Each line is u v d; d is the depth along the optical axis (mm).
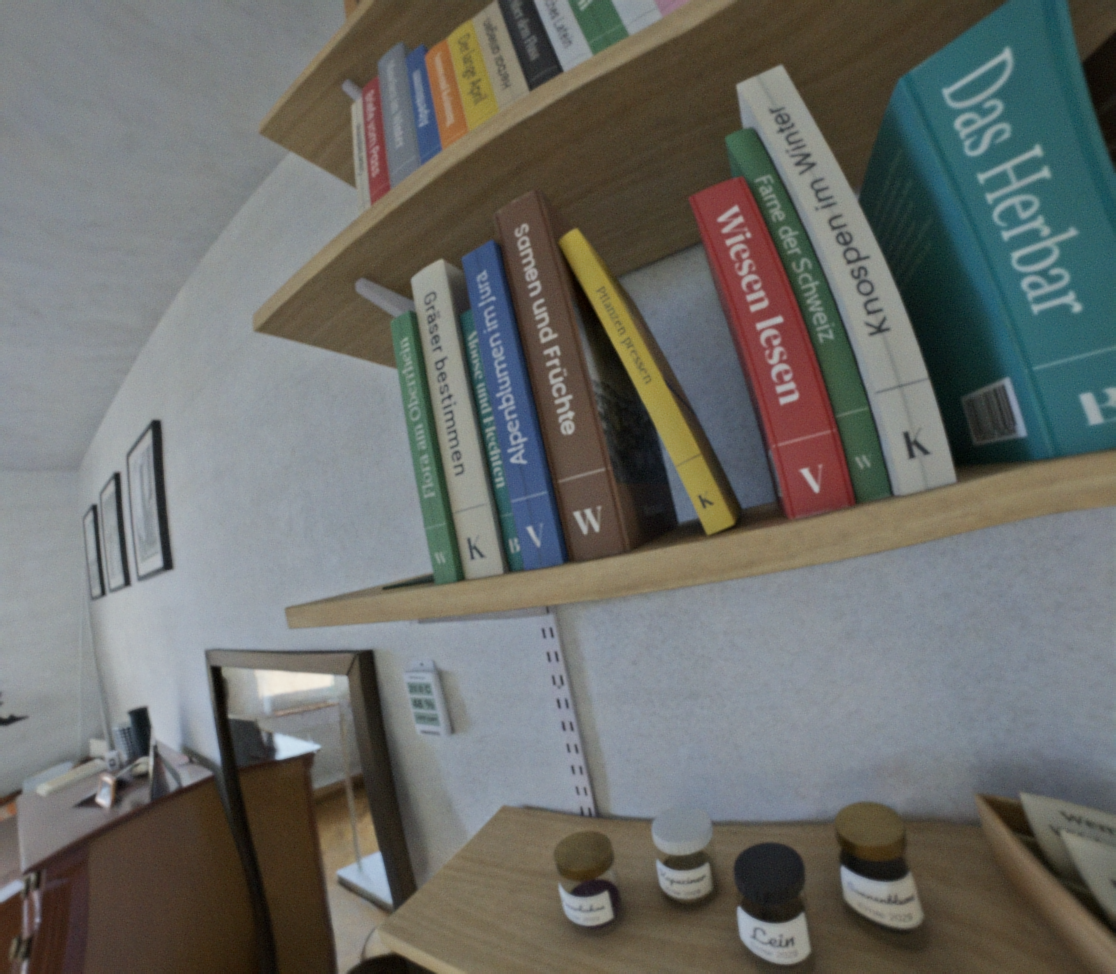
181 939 877
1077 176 137
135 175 796
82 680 2173
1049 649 295
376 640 730
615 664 517
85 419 1816
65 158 725
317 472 804
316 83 415
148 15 574
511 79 287
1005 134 145
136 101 665
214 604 1080
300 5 596
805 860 339
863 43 213
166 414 1274
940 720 338
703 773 462
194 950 891
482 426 302
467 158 282
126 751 1193
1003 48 147
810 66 224
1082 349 136
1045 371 142
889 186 205
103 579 1923
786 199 201
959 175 153
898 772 355
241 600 988
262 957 889
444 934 349
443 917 374
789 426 202
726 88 242
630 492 273
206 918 926
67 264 954
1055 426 141
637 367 246
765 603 433
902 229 211
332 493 781
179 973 864
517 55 284
